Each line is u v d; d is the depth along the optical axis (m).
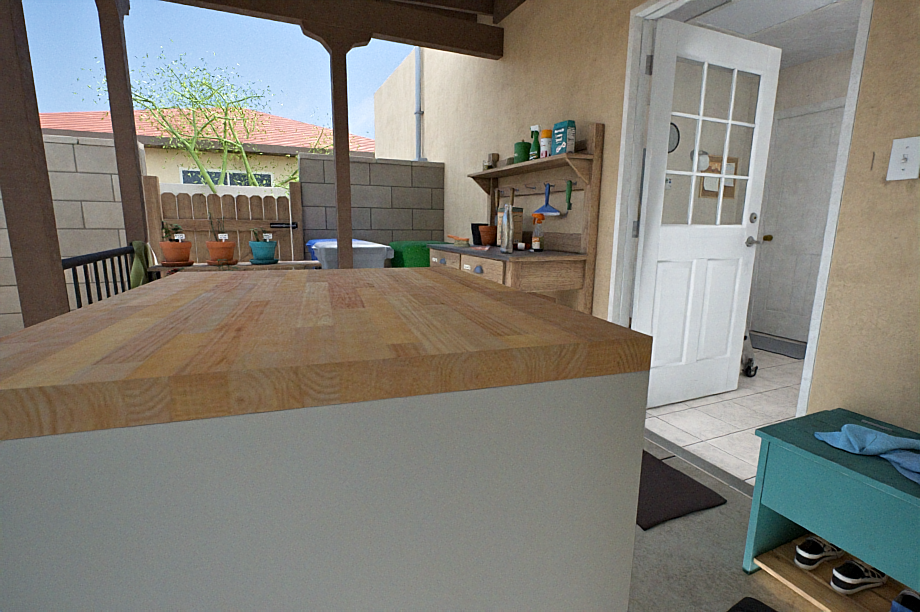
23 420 0.315
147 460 0.344
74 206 3.241
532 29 2.841
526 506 0.461
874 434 1.174
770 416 2.455
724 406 2.581
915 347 1.250
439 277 0.952
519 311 0.597
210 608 0.379
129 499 0.345
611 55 2.233
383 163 4.082
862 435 1.176
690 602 1.239
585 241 2.402
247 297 0.681
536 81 2.837
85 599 0.348
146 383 0.334
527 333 0.479
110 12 2.281
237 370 0.352
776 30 3.192
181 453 0.350
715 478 1.850
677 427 2.308
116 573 0.352
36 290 1.380
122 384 0.329
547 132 2.521
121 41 2.323
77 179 3.222
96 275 1.879
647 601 1.241
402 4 3.270
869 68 1.304
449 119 4.143
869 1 1.294
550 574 0.487
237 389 0.354
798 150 3.936
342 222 2.934
